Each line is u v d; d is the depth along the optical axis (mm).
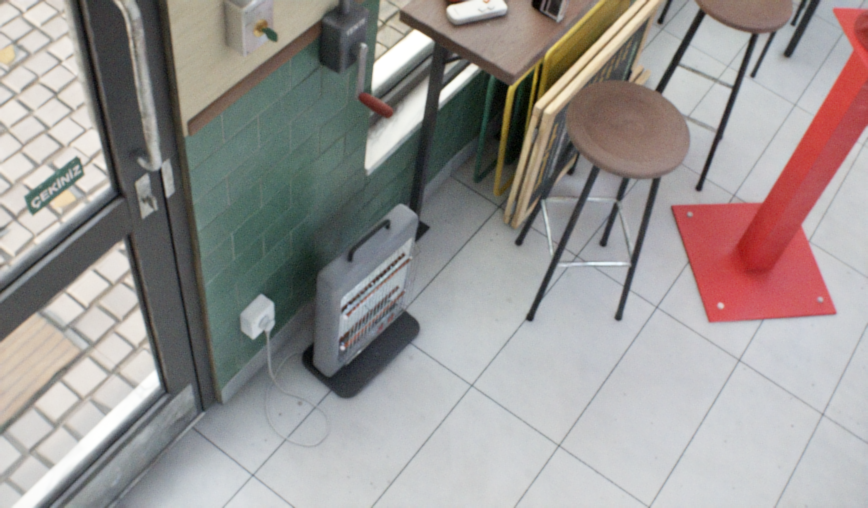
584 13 2308
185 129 1761
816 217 3347
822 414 2882
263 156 2074
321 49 2006
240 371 2630
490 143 3351
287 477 2563
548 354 2888
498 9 2213
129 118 1636
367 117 2421
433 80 2551
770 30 2803
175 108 1720
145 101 1541
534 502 2609
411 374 2792
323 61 2029
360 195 2672
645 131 2468
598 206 3247
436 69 2516
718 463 2743
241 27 1651
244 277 2329
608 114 2486
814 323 3077
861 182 3479
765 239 3010
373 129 2675
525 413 2764
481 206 3184
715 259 3163
